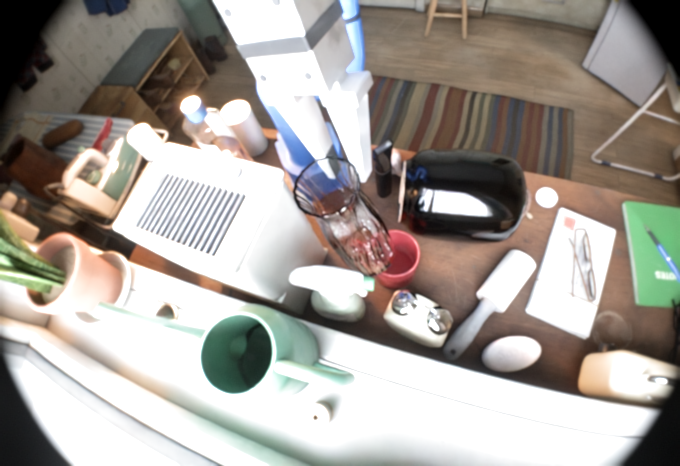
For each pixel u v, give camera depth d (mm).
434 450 342
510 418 343
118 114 1566
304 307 581
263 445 367
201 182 379
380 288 587
